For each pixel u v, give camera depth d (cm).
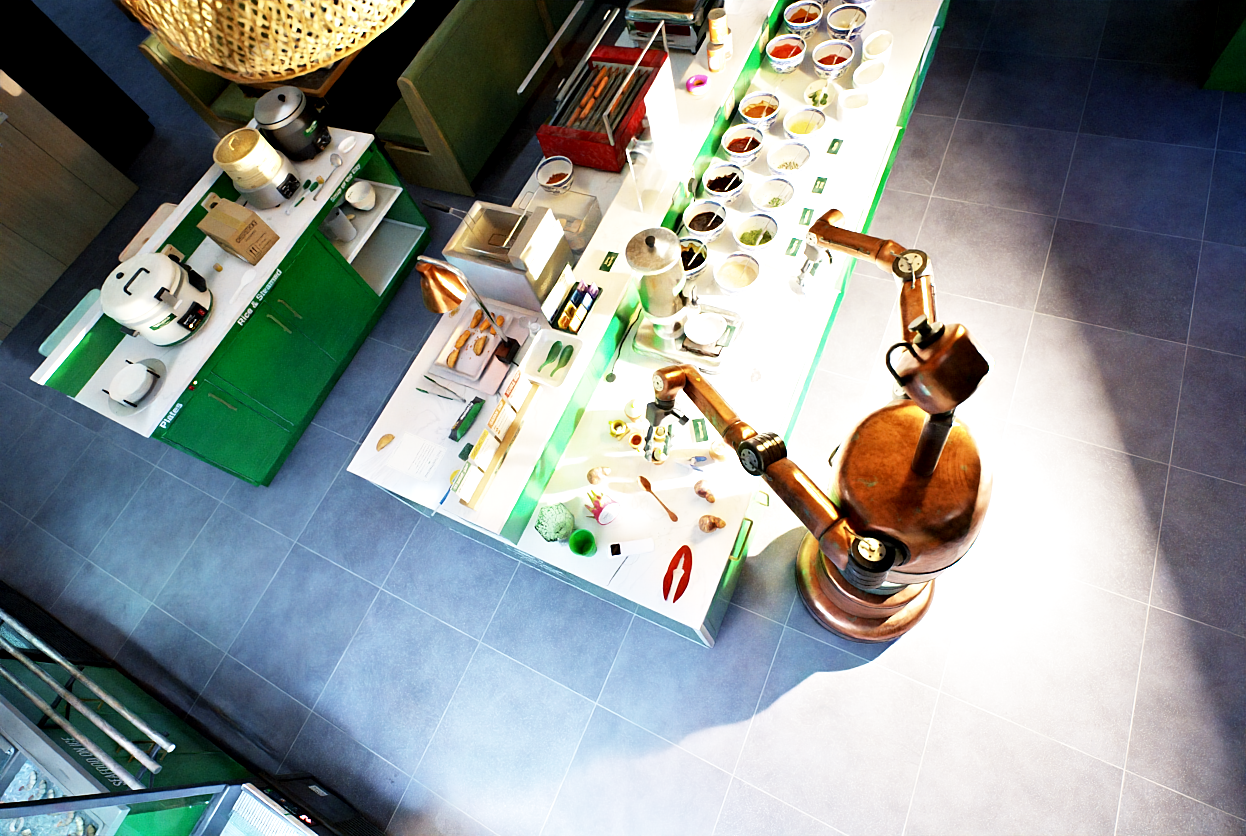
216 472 359.1
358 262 394.4
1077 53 359.2
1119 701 224.4
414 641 290.2
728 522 200.9
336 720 281.7
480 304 219.0
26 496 382.8
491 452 202.0
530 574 292.6
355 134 335.4
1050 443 268.5
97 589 341.1
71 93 478.5
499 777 257.1
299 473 346.2
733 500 203.7
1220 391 263.0
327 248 330.1
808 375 279.5
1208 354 270.6
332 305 344.1
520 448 206.0
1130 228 304.4
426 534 313.1
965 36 383.8
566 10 442.3
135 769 228.2
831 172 254.5
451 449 235.1
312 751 277.9
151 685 308.8
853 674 246.3
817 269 227.7
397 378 360.7
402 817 258.2
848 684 245.2
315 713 285.2
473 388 243.8
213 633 314.2
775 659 254.7
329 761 274.4
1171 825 206.9
